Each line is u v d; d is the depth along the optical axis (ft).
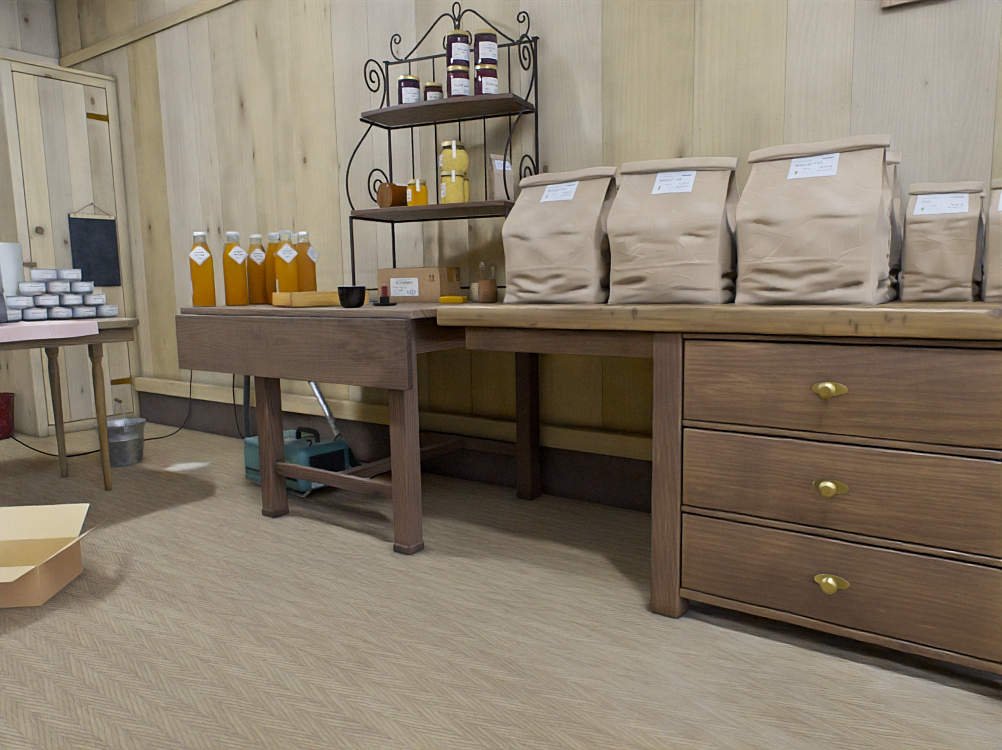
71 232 14.075
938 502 4.796
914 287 5.737
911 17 6.675
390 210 8.776
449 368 10.398
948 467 4.738
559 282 6.867
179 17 13.027
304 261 9.544
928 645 4.965
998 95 6.372
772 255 5.734
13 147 13.234
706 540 5.773
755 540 5.542
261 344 8.333
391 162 9.864
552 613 6.153
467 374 10.218
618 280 6.547
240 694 5.028
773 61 7.409
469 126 9.700
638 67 8.244
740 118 7.662
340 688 5.078
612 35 8.380
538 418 9.308
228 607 6.392
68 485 10.463
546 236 6.931
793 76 7.316
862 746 4.344
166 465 11.520
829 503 5.196
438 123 9.495
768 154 6.038
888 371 4.876
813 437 5.210
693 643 5.603
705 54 7.793
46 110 13.629
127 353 15.120
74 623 6.145
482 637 5.763
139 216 14.685
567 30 8.701
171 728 4.657
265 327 8.254
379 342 7.227
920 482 4.843
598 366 8.993
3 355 14.384
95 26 14.806
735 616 6.033
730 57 7.648
